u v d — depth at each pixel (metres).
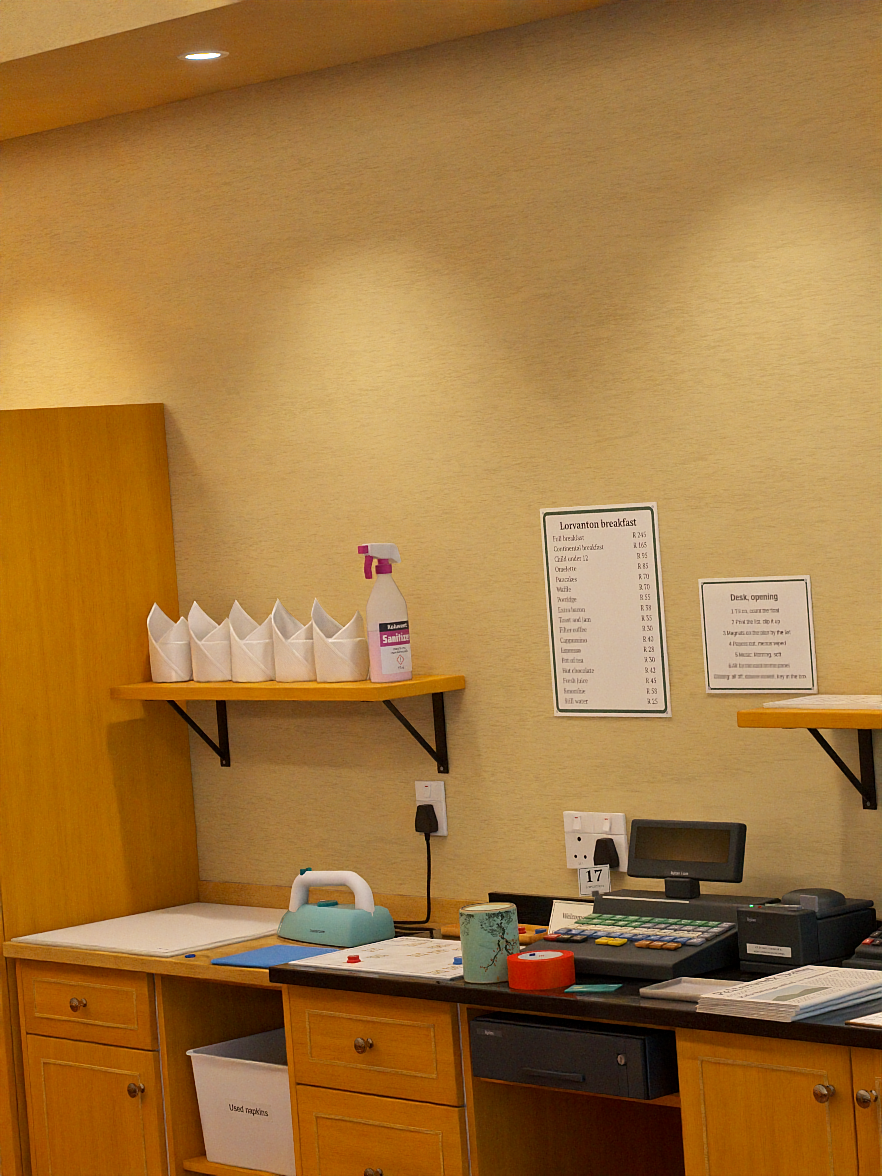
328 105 6.071
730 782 5.440
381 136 5.966
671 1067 4.894
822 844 5.297
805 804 5.318
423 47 5.861
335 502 6.150
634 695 5.589
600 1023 4.996
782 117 5.234
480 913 5.129
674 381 5.461
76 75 5.911
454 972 5.249
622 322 5.542
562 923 5.513
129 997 5.924
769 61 5.245
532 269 5.696
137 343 6.575
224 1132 5.823
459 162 5.815
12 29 5.638
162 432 6.519
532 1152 5.292
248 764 6.416
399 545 6.022
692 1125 4.801
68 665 6.327
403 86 5.910
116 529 6.425
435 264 5.885
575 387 5.640
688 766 5.511
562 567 5.696
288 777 6.325
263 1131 5.735
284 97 6.165
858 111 5.114
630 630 5.583
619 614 5.600
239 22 5.390
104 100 6.312
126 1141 5.968
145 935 6.068
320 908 5.813
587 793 5.701
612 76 5.512
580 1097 5.381
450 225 5.846
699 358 5.414
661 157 5.442
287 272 6.201
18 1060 6.213
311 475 6.197
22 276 6.858
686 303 5.426
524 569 5.775
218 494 6.417
